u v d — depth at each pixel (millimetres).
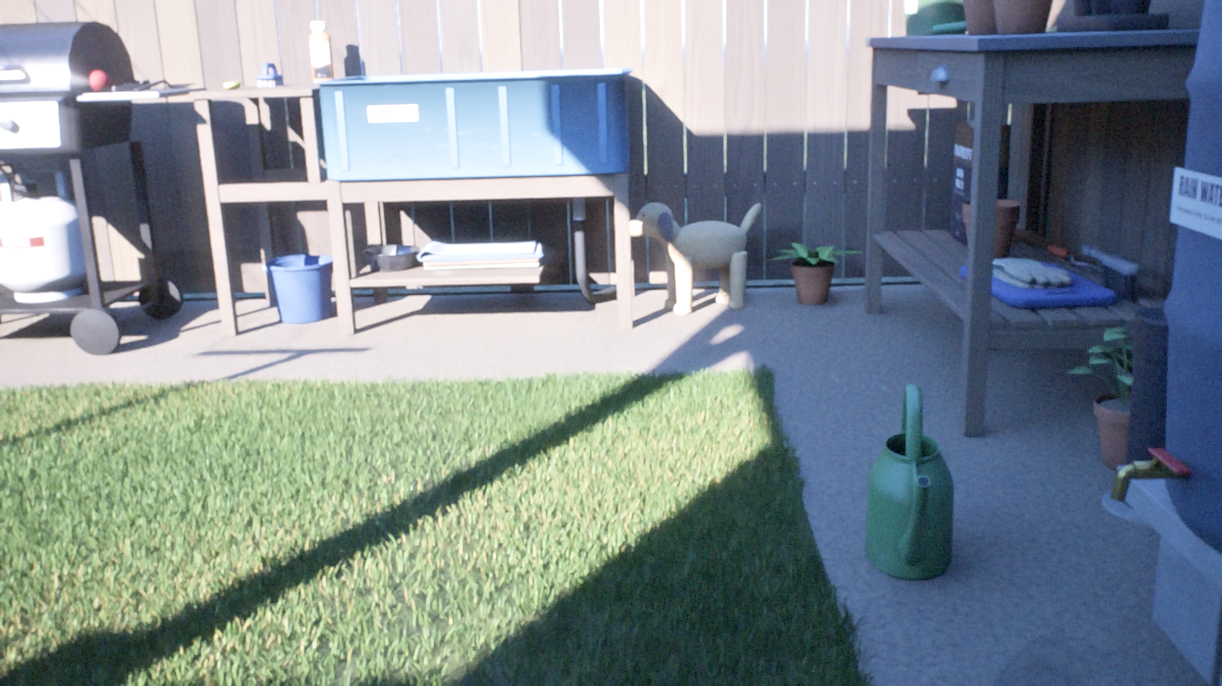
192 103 4022
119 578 1978
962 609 1799
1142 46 2337
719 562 1961
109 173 4097
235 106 4020
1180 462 1422
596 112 3414
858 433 2603
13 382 3230
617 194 3494
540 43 3930
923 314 3674
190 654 1738
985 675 1614
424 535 2096
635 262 4118
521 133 3438
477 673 1660
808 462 2437
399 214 4101
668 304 3853
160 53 3983
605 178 3487
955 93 2576
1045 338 2501
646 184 4062
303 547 2099
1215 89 1336
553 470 2370
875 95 3516
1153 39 2313
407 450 2578
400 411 2852
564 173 3466
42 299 3605
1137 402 2089
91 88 3372
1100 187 3157
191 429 2737
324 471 2474
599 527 2107
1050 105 3537
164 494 2347
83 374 3289
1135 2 2406
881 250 3640
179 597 1882
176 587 1934
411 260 3732
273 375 3217
